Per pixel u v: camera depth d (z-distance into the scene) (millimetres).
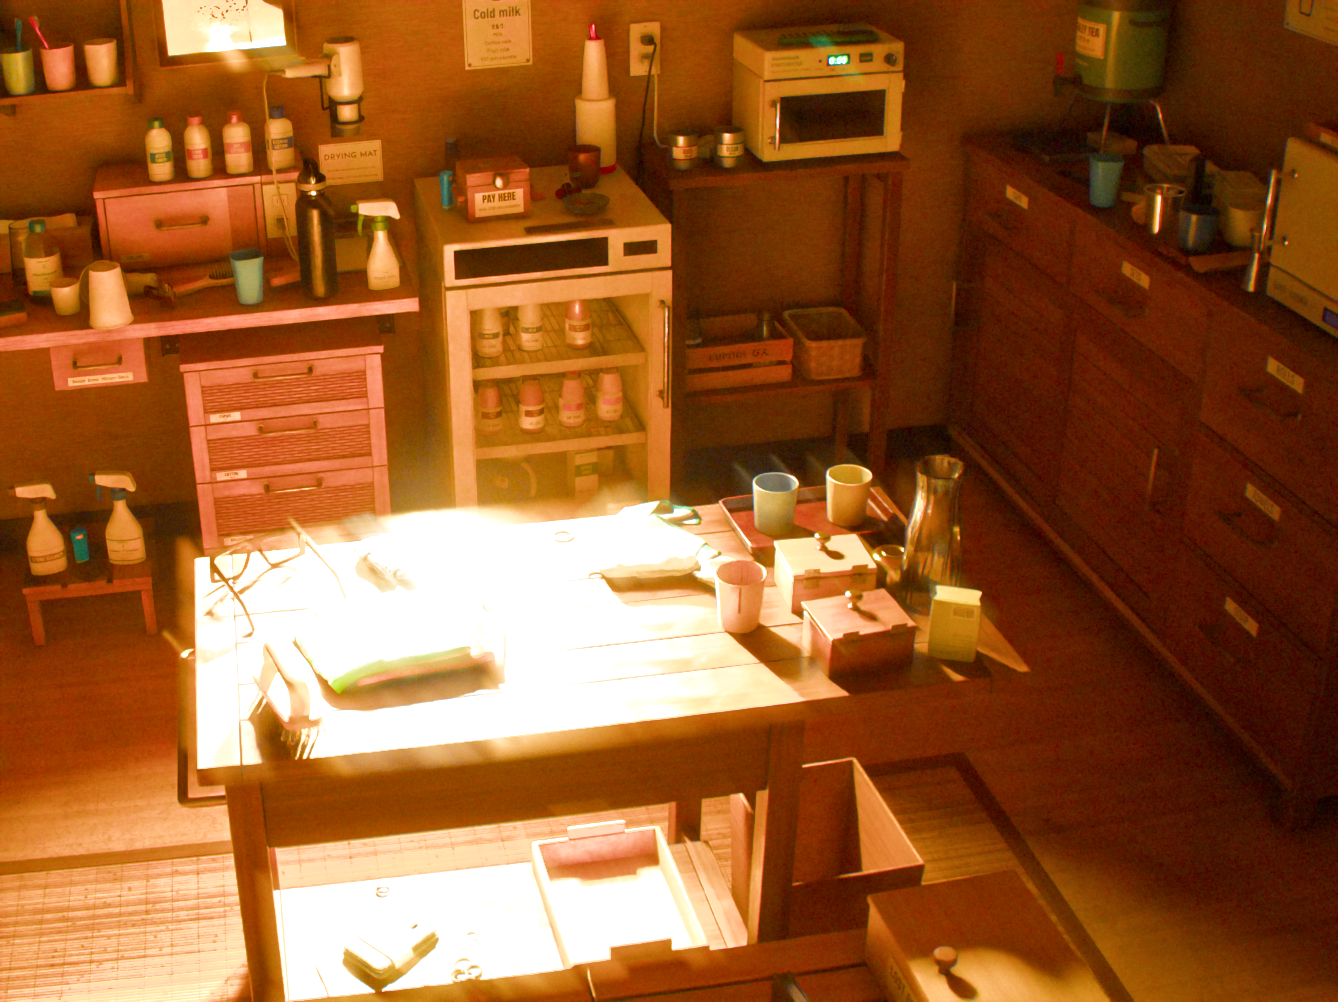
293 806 1981
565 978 1951
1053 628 3284
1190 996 2338
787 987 1776
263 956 2067
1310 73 3019
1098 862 2634
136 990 2561
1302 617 2554
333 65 3238
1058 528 3426
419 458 3930
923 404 3977
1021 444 3623
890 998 1855
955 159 3726
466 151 3635
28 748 3189
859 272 3823
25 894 2791
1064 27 3617
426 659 2031
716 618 2124
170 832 2922
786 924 2116
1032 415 3555
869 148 3422
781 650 2044
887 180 3449
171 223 3437
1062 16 3606
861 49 3333
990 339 3734
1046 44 3630
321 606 2204
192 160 3409
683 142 3421
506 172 3249
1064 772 2859
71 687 3377
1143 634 3086
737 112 3553
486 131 3620
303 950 2347
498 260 3197
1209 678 2855
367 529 3403
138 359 3221
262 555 2319
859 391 3949
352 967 2305
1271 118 3166
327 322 3371
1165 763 2850
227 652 2140
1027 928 1812
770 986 1907
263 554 2315
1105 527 3227
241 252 3235
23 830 2954
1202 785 2783
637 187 3427
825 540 2136
